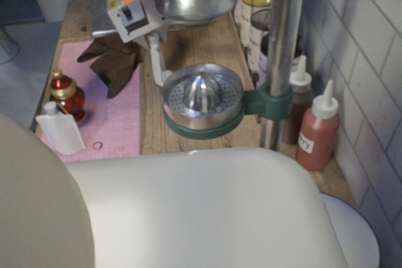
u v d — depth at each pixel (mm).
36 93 1213
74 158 802
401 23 479
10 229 69
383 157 561
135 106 892
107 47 1055
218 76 580
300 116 716
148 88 933
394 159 531
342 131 698
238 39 956
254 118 835
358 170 650
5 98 1210
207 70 578
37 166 87
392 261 569
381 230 592
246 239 89
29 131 106
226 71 563
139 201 99
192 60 991
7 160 77
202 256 88
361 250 527
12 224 70
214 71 576
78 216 90
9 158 78
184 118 508
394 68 506
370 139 595
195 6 402
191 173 103
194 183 101
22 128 101
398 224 540
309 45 821
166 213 96
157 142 814
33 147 93
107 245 92
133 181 103
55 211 82
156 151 797
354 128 647
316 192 99
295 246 87
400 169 519
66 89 802
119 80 945
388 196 559
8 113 1161
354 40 611
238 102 512
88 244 88
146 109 884
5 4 3232
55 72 788
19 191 75
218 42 1033
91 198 101
